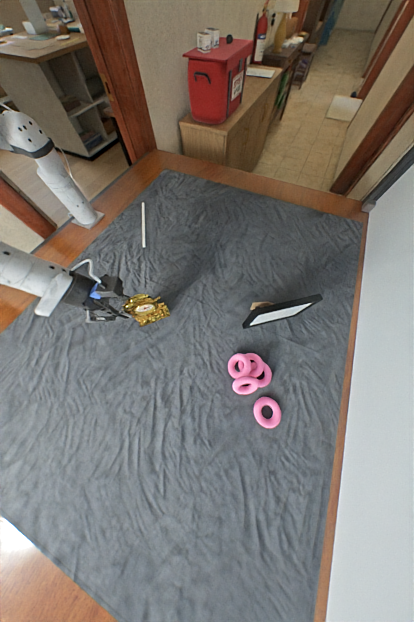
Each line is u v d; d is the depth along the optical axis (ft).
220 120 3.712
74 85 6.602
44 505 1.228
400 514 0.904
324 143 8.442
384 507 0.976
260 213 2.506
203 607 1.037
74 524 1.187
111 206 2.596
